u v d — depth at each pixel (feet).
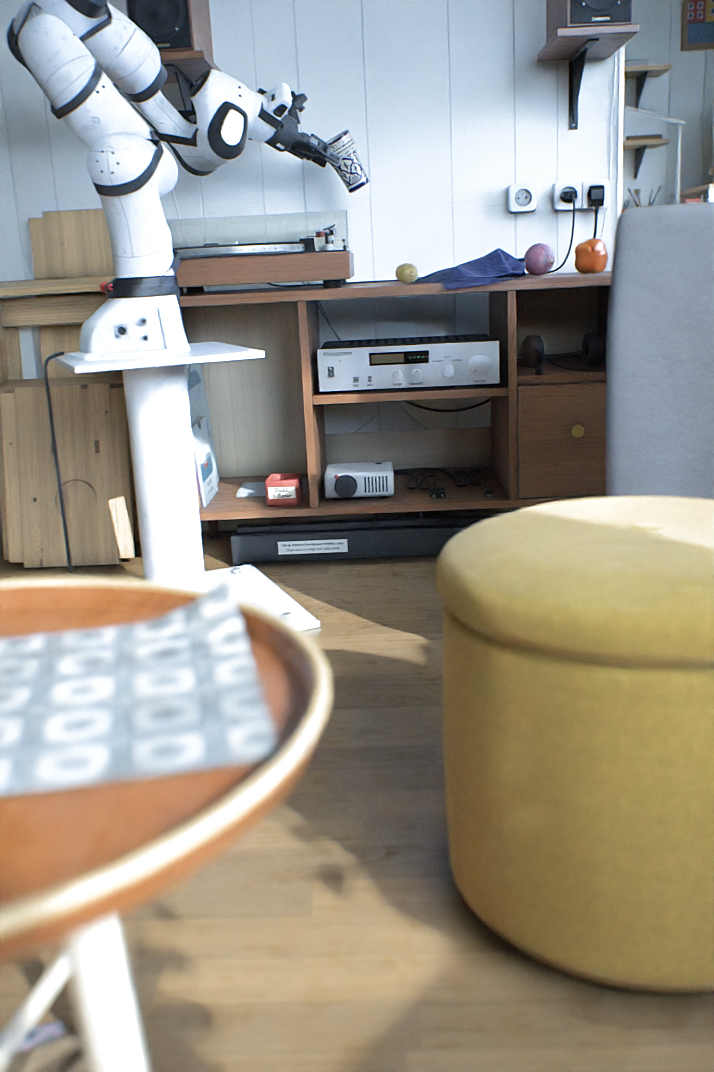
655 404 4.511
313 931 3.559
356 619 6.630
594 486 7.440
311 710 1.731
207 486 7.910
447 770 3.542
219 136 6.964
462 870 3.499
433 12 7.943
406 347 7.322
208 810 1.550
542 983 3.249
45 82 6.011
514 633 2.986
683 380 4.414
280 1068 2.960
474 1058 2.960
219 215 8.373
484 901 3.378
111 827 1.516
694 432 4.439
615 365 4.579
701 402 4.390
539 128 8.134
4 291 8.097
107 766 1.692
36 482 8.126
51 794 1.622
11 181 8.352
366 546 7.868
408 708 5.281
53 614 2.484
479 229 8.342
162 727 1.830
